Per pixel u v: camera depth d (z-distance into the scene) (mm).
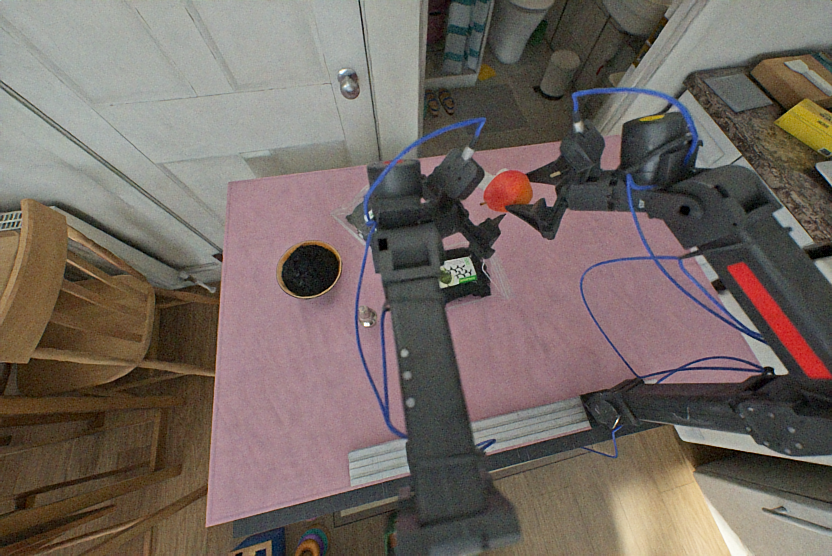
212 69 698
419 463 210
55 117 716
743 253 285
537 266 824
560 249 849
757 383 357
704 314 791
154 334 1288
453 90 2274
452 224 395
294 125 877
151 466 1138
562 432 636
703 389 405
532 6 1966
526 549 1200
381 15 660
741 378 729
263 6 618
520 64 2442
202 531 1174
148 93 722
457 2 1772
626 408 523
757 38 960
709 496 1227
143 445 1277
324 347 710
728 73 1024
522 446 651
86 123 744
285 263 717
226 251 796
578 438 662
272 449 623
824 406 273
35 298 685
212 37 651
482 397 683
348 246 820
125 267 1011
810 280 270
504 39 2282
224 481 597
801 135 897
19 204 909
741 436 1098
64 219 810
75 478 1220
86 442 1271
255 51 688
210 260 1420
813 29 977
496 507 205
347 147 994
